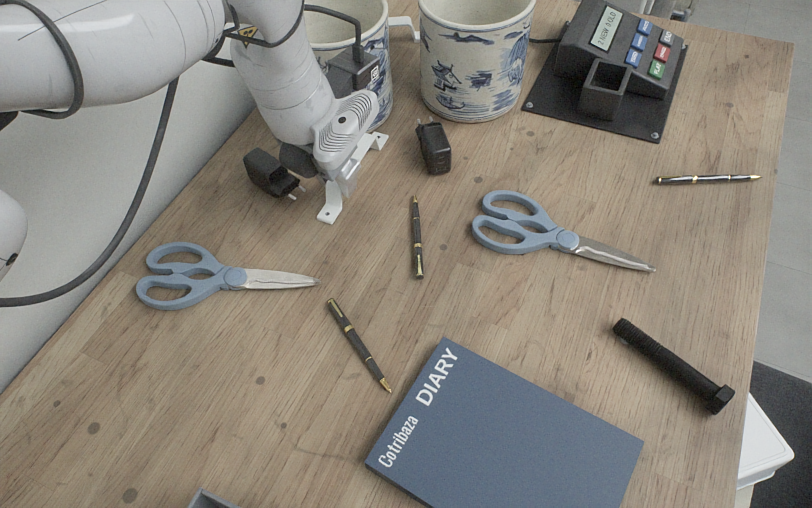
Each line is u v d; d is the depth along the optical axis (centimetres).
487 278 66.8
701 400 57.3
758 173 74.1
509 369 60.1
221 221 73.9
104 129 64.9
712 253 67.3
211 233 72.8
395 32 96.0
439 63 76.2
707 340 61.0
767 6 221.0
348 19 59.9
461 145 79.9
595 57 81.7
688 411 56.7
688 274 65.8
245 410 59.0
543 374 59.6
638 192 73.3
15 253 24.9
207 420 58.6
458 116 81.4
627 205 72.1
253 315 65.5
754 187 72.8
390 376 60.3
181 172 78.8
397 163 78.5
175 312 66.2
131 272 69.9
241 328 64.6
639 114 81.0
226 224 73.6
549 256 68.2
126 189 70.7
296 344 63.0
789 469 79.1
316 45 69.4
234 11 43.4
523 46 75.7
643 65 82.1
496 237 70.3
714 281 65.1
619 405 57.4
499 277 66.8
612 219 71.0
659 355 58.2
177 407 59.5
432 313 64.5
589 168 76.1
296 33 48.2
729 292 64.2
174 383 61.1
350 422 57.7
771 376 86.8
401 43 94.2
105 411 59.7
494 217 71.9
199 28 37.1
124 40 32.2
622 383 58.7
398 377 60.2
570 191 74.0
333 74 62.9
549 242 68.0
